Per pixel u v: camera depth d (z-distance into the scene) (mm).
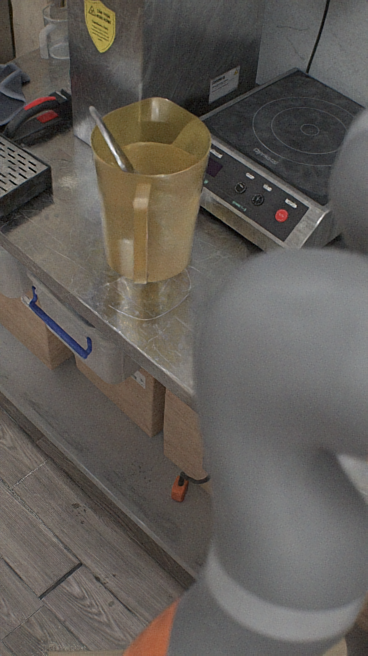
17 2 2041
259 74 1718
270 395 505
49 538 1866
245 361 509
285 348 491
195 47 1361
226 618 594
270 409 510
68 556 1839
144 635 703
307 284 495
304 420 502
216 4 1327
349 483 596
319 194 1319
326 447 522
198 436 1636
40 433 2052
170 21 1269
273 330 495
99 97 1428
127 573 1818
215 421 542
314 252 524
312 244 1330
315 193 1321
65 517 1904
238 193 1364
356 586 569
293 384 493
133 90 1341
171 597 1784
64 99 1575
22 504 1920
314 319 485
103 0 1257
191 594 656
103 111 1445
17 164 1441
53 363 1954
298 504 548
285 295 496
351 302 483
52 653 1104
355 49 1484
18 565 1817
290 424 510
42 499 1932
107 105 1424
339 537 558
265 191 1346
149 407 1758
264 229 1334
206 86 1459
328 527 555
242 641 589
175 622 657
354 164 604
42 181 1437
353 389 476
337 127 1444
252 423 524
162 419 1833
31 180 1411
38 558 1832
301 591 555
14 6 2063
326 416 492
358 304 482
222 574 592
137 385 1742
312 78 1549
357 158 604
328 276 497
